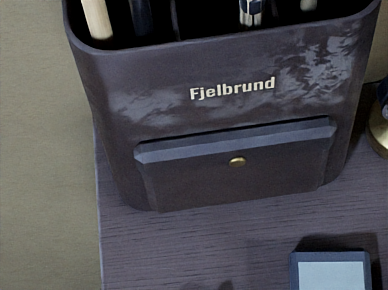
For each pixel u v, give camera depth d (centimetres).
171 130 67.7
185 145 67.7
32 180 99.0
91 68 59.5
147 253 80.1
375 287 77.7
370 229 80.0
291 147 68.9
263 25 59.6
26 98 83.0
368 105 85.2
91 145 92.8
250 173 72.7
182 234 80.7
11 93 82.0
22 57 76.8
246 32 57.5
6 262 121.2
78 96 83.6
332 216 80.7
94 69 59.4
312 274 76.3
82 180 100.2
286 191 77.0
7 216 107.2
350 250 77.2
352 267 76.4
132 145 69.1
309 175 74.6
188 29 67.5
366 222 80.3
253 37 57.8
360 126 84.3
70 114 86.5
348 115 70.4
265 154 69.4
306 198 81.5
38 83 80.9
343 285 75.8
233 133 67.9
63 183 100.5
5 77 79.4
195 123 67.2
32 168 96.3
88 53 57.7
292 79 63.3
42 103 84.1
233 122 67.9
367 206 80.9
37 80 80.4
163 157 67.9
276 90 64.4
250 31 57.5
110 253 80.3
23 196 102.5
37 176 98.2
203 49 58.2
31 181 99.2
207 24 70.5
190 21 66.3
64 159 95.1
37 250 118.3
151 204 77.0
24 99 83.2
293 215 80.9
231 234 80.5
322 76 63.4
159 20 69.2
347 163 82.8
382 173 82.2
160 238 80.7
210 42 57.6
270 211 81.2
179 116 65.9
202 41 57.5
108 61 58.1
